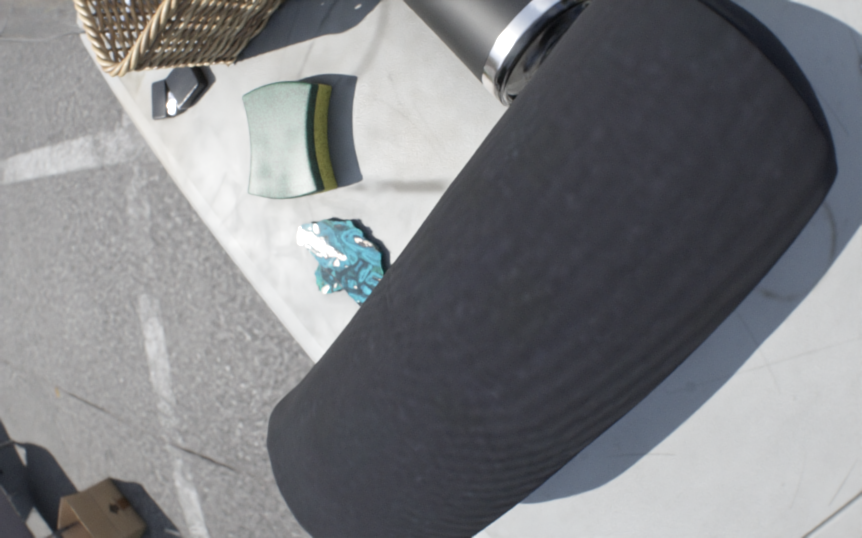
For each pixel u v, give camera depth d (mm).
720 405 347
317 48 434
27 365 2289
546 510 418
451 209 265
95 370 1950
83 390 2032
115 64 363
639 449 378
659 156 198
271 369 1515
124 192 1677
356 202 443
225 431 1654
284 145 430
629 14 207
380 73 415
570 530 412
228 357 1583
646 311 219
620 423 382
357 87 425
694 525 365
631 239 209
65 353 2049
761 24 198
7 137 2059
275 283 493
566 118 221
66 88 1769
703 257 206
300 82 415
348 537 304
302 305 484
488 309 239
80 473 2241
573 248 219
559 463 274
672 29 192
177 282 1625
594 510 400
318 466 305
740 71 179
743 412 340
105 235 1762
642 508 383
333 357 319
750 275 215
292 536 1623
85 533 2091
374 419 279
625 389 242
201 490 1782
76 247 1865
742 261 208
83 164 1767
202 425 1700
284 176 435
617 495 390
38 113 1889
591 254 216
